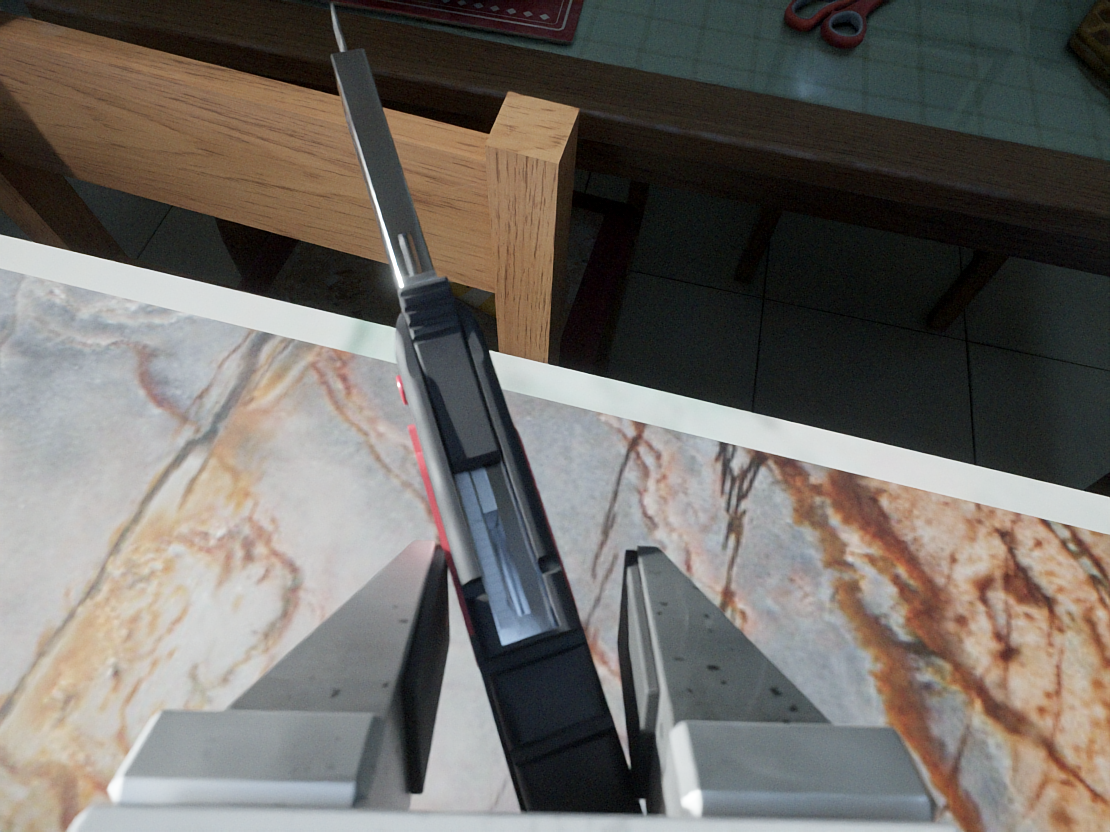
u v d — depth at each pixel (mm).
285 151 389
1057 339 1493
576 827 65
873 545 359
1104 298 1554
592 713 111
